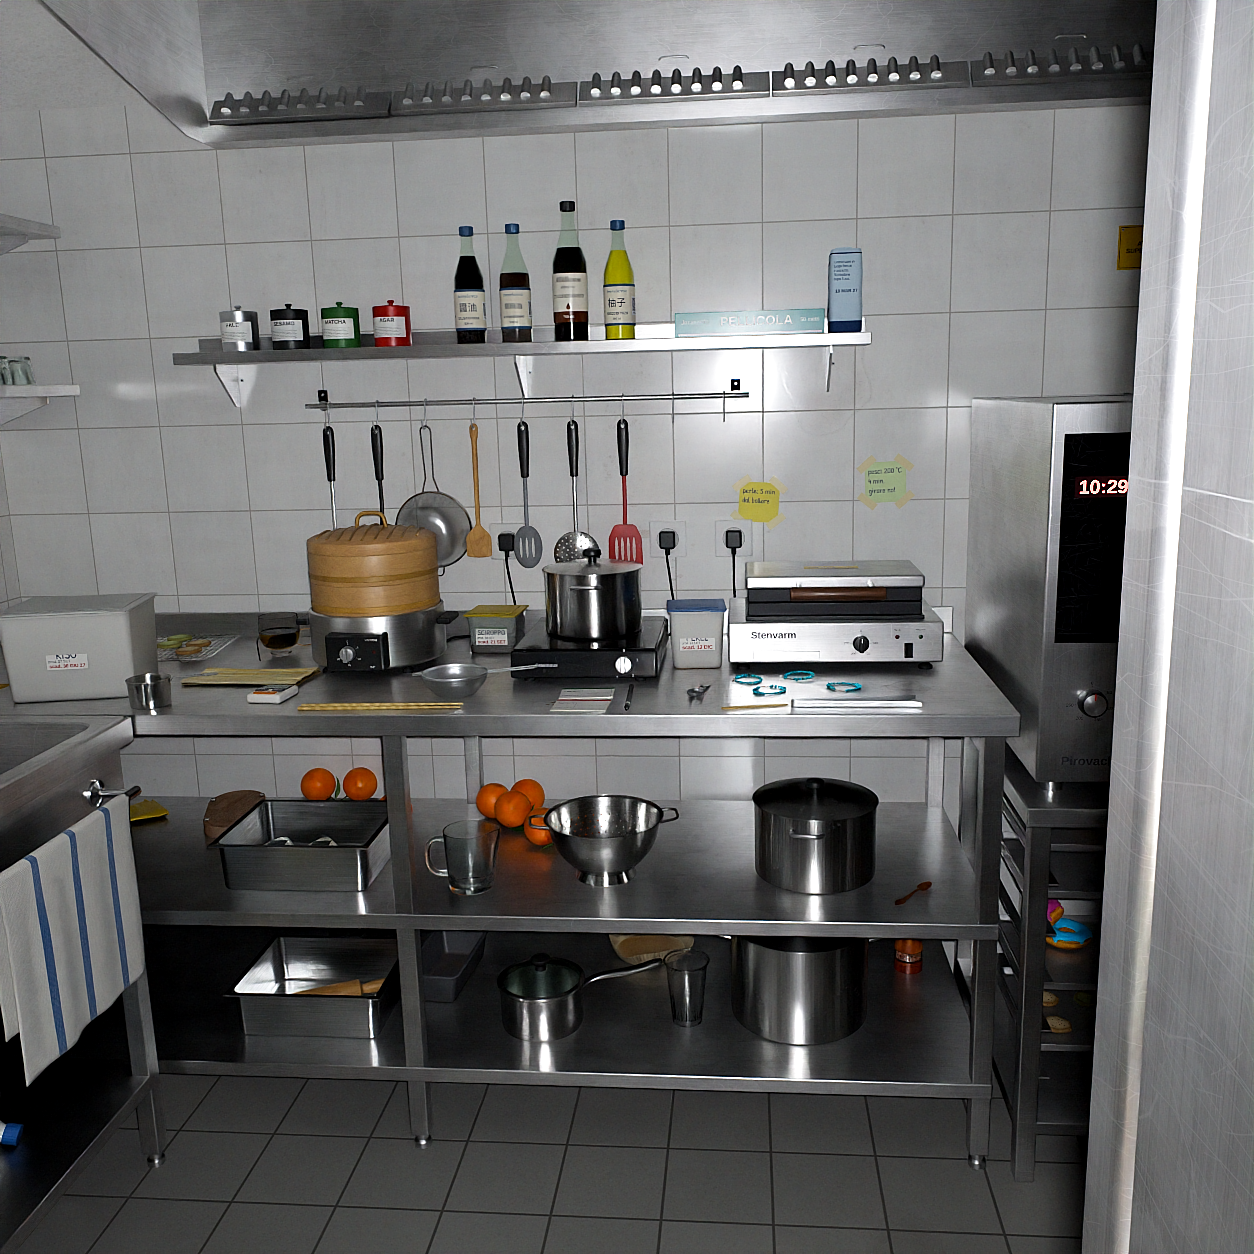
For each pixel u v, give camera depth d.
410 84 2.464
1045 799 2.020
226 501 2.729
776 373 2.552
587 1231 2.055
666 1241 2.026
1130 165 2.400
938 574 2.610
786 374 2.551
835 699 2.062
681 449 2.605
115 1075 2.217
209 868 2.425
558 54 2.428
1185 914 0.406
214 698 2.218
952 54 2.359
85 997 1.844
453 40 2.442
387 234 2.568
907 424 2.549
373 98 2.468
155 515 2.752
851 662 2.366
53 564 2.802
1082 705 1.929
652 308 2.548
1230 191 0.365
